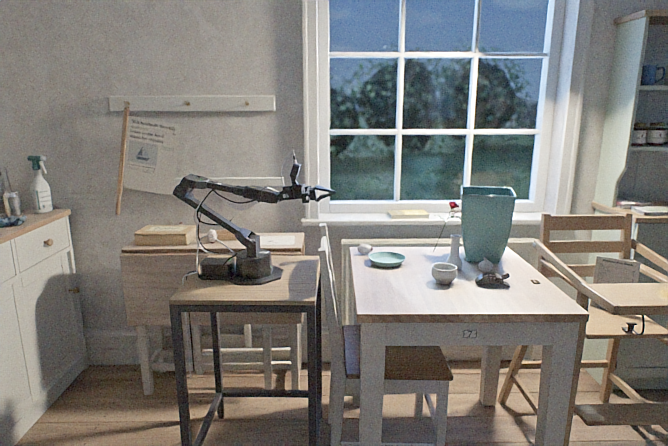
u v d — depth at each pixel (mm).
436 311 1449
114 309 2523
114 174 2352
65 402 2251
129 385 2387
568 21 2286
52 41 2200
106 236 2427
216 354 2056
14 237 1933
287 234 2351
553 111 2434
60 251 2290
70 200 2378
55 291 2287
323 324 2570
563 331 1465
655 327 1731
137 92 2262
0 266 1866
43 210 2270
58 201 2378
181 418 1627
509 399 2271
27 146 2311
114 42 2207
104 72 2237
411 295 1571
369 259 1937
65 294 2374
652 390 2344
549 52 2366
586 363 2147
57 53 2213
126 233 2425
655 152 2373
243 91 2271
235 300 1522
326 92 2387
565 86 2319
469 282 1685
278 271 1758
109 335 2537
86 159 2332
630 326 1675
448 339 1478
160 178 2326
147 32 2199
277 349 2458
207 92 2269
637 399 1972
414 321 1437
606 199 2326
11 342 1938
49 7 2165
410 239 2412
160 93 2265
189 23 2194
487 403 2211
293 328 2237
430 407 1846
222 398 2111
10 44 2199
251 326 2563
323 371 2512
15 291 1959
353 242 2399
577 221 1945
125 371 2513
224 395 2105
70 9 2169
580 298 1661
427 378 1645
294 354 2270
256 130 2316
